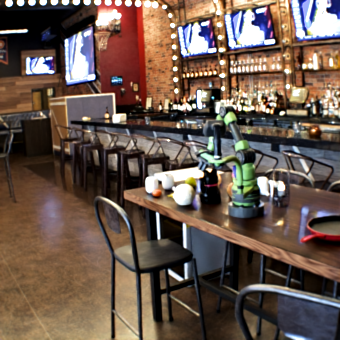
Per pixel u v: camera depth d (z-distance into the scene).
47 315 2.769
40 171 8.984
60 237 4.537
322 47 6.862
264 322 2.549
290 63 7.227
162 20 11.277
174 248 2.362
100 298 3.057
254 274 3.334
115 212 2.090
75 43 13.452
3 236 4.577
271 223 1.823
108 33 11.317
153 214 2.576
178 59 10.293
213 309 2.805
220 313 2.738
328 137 3.571
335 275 1.285
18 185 7.541
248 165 1.945
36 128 11.518
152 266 2.113
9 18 13.930
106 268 3.648
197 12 9.869
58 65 15.196
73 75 13.906
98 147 6.855
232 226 1.826
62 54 14.969
